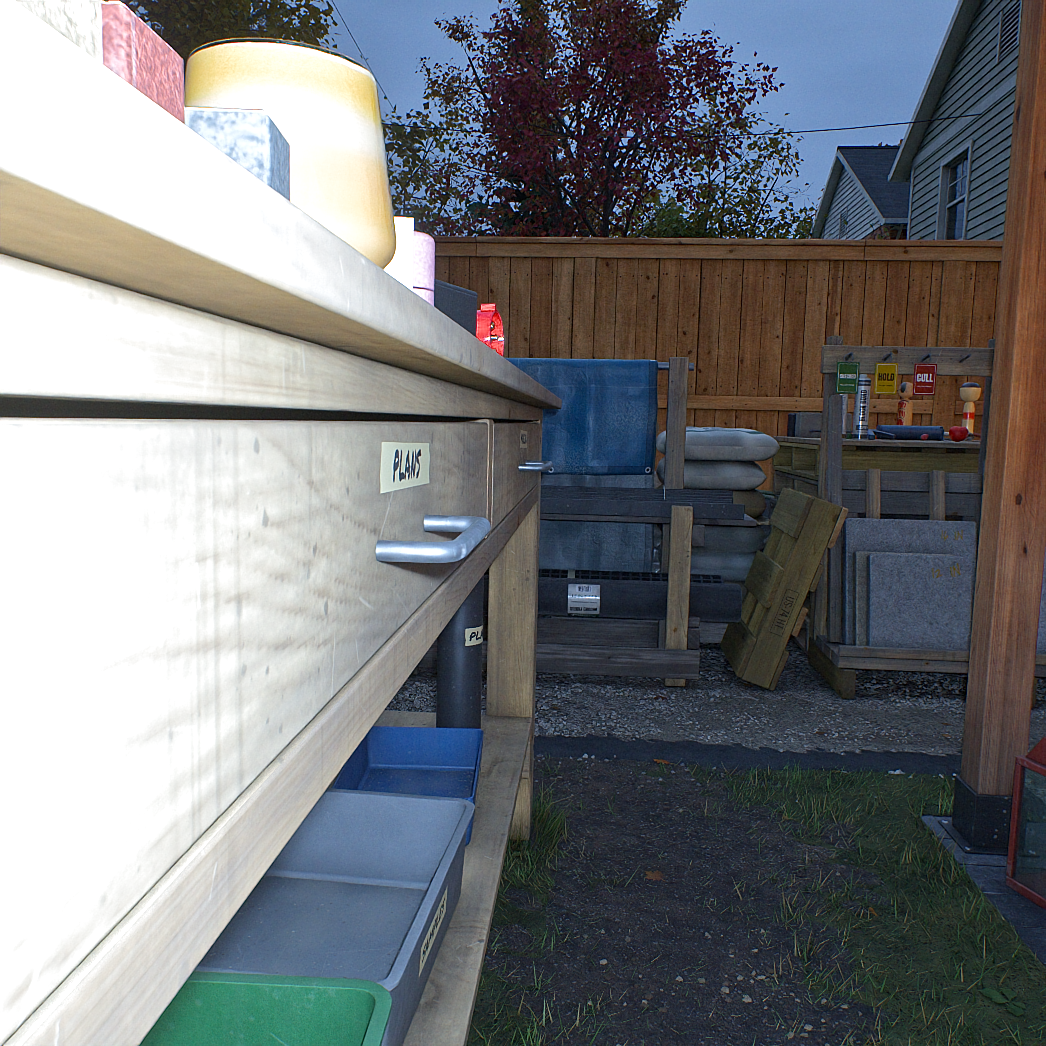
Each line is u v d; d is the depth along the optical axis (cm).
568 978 132.3
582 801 194.1
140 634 20.2
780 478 390.6
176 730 22.1
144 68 19.7
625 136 944.2
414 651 52.4
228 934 97.3
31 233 13.7
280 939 96.6
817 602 307.5
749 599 310.6
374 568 42.0
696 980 132.6
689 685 283.9
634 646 317.5
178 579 22.0
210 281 18.2
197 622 23.1
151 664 20.8
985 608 175.0
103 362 18.3
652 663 279.3
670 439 305.0
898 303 599.0
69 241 14.3
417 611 54.1
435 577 58.7
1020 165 166.6
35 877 16.6
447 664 157.5
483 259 616.8
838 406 295.5
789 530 279.5
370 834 108.7
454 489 65.7
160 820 21.5
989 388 298.0
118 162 12.1
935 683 290.5
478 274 618.2
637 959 137.4
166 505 21.2
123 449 19.2
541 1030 118.4
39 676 16.5
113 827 19.3
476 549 80.9
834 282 600.8
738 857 170.5
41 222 12.9
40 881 16.8
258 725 27.7
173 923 22.3
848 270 599.2
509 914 148.7
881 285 598.6
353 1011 65.4
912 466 313.6
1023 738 174.2
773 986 131.6
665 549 309.1
